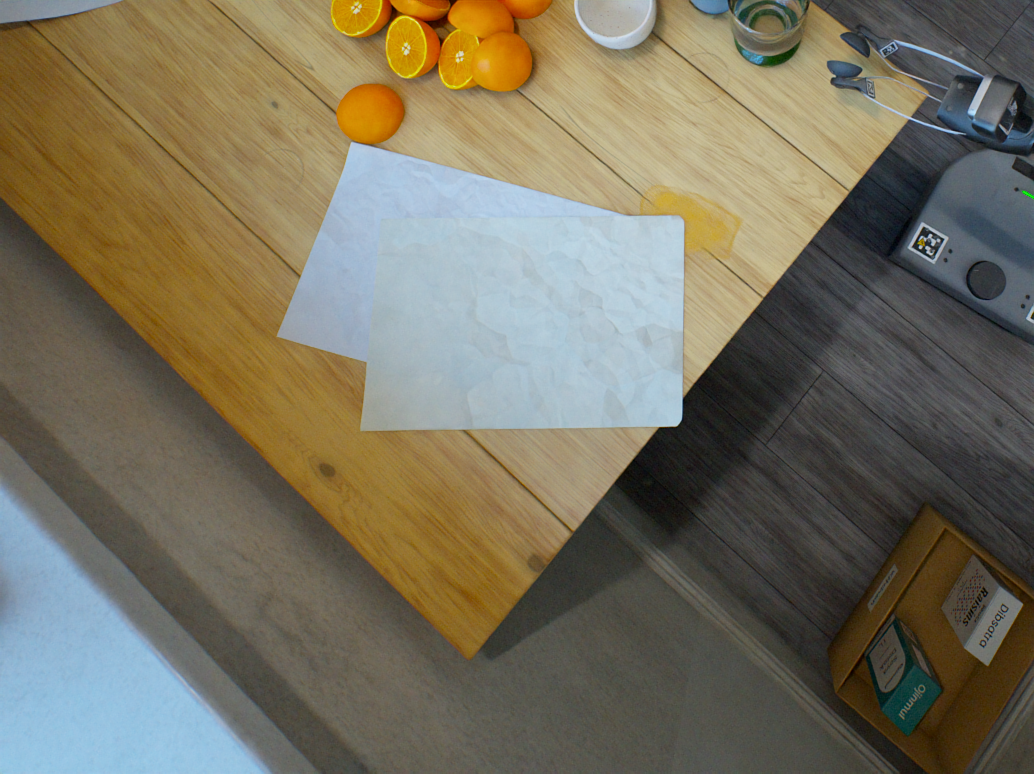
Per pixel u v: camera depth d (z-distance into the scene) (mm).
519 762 690
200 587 604
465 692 716
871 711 1254
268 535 705
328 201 797
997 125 614
